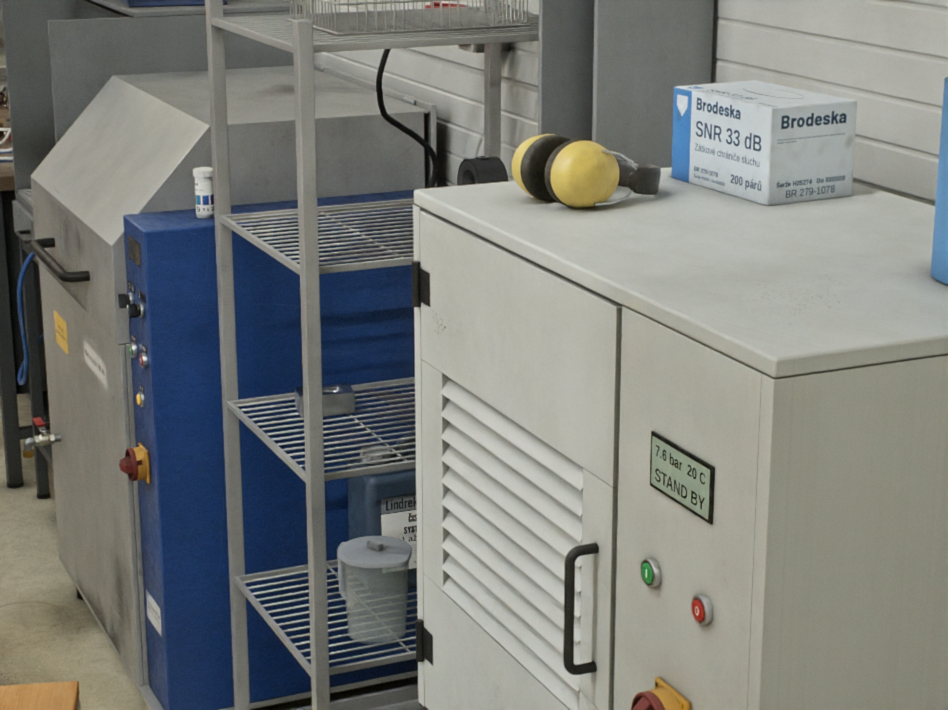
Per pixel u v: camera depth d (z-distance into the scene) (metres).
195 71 4.353
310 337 2.931
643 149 2.826
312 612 3.068
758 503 1.674
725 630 1.756
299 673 3.791
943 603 1.776
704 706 1.811
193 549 3.622
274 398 3.443
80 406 4.064
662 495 1.839
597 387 1.943
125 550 3.803
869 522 1.713
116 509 3.838
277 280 3.549
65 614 4.432
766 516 1.664
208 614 3.672
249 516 3.654
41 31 4.870
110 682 4.084
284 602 3.399
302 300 2.924
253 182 3.657
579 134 2.987
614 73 2.772
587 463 1.986
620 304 1.894
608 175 2.218
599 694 2.025
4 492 5.233
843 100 2.274
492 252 2.152
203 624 3.673
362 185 3.754
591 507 1.990
